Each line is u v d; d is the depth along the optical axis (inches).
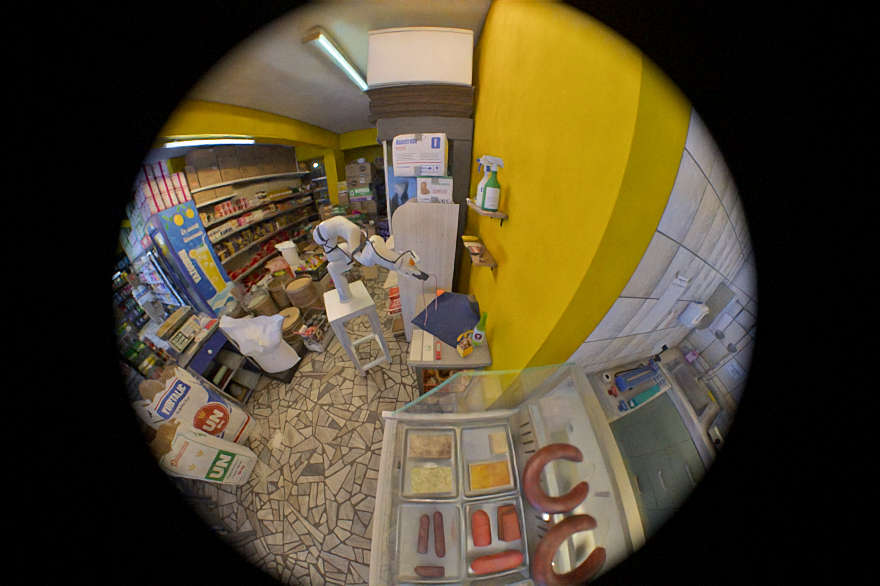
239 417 30.02
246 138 36.97
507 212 26.16
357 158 147.47
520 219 21.93
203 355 26.03
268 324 41.88
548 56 6.38
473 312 43.31
